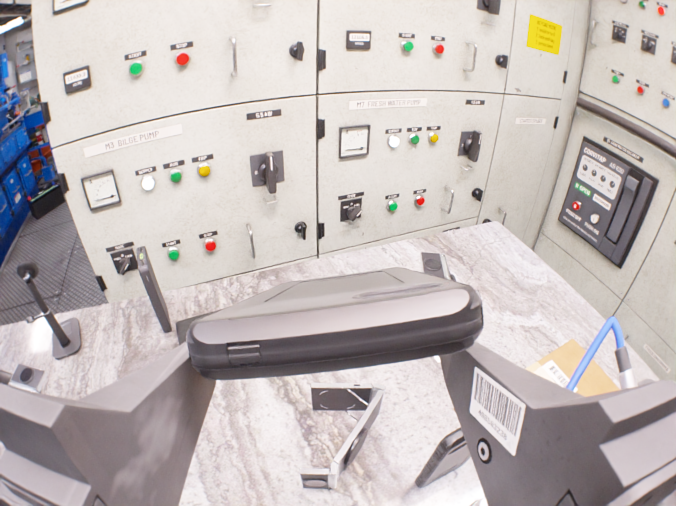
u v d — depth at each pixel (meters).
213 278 0.827
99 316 0.590
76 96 0.473
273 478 0.394
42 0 0.332
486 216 1.124
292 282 0.212
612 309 1.053
